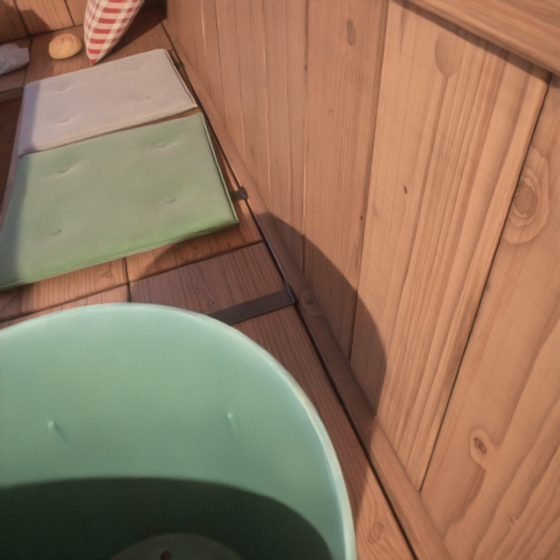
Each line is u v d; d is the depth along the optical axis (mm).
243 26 700
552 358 249
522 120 236
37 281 730
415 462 436
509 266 266
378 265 427
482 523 347
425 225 339
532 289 253
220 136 986
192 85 1188
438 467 395
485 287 291
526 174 240
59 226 790
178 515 443
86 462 414
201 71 1150
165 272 712
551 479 268
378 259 424
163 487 438
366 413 515
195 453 420
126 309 338
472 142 274
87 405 389
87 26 1366
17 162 1008
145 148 930
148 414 403
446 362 350
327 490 265
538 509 284
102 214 788
